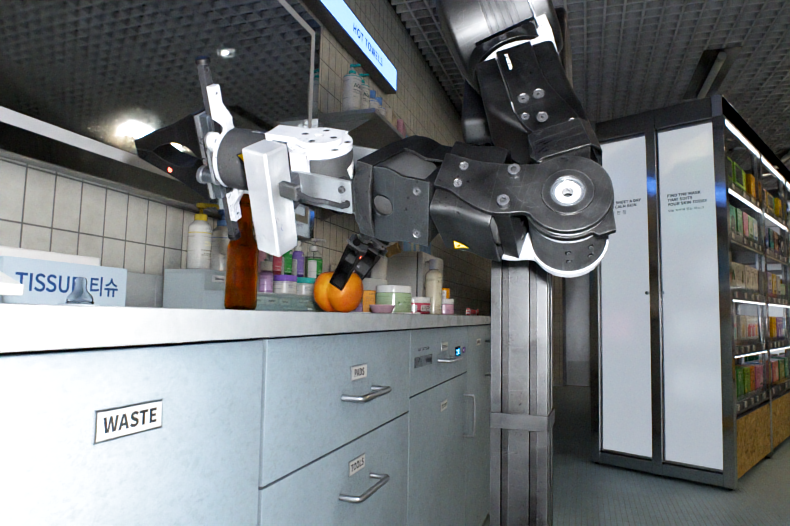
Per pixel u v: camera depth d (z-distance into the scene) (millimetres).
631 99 4109
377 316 957
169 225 1339
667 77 3728
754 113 4263
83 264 791
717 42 3188
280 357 688
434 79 3792
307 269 1875
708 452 2937
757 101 4053
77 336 387
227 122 490
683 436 3033
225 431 579
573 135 389
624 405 3280
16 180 968
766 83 3749
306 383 751
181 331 489
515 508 572
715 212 3009
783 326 4192
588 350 7145
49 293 738
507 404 594
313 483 766
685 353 3062
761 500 2664
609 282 3407
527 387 580
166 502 494
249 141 479
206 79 473
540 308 582
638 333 3256
